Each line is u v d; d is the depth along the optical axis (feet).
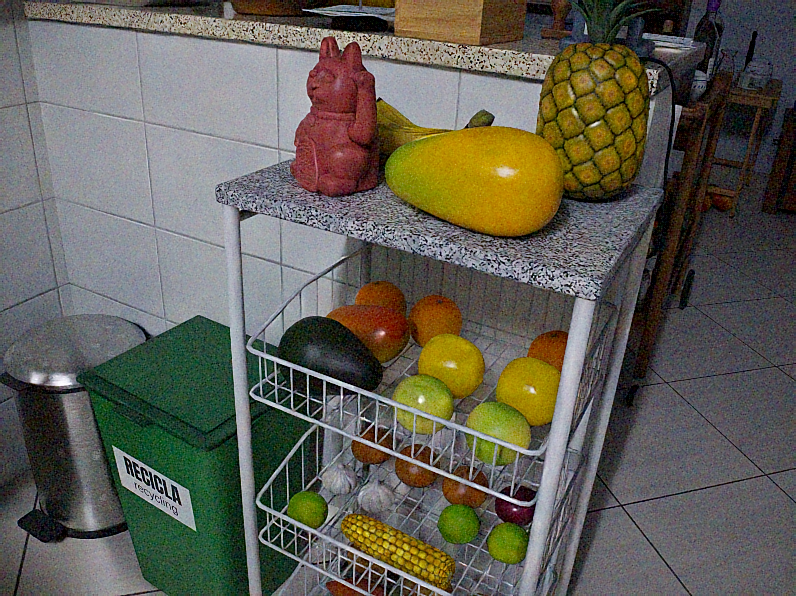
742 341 7.448
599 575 4.453
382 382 3.655
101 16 3.757
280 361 2.549
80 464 4.204
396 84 3.095
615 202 2.430
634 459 5.546
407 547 2.878
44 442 4.132
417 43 2.926
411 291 3.346
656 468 5.456
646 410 6.176
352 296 3.678
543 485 2.166
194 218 4.045
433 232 2.064
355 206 2.234
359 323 2.819
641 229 2.274
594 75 2.188
